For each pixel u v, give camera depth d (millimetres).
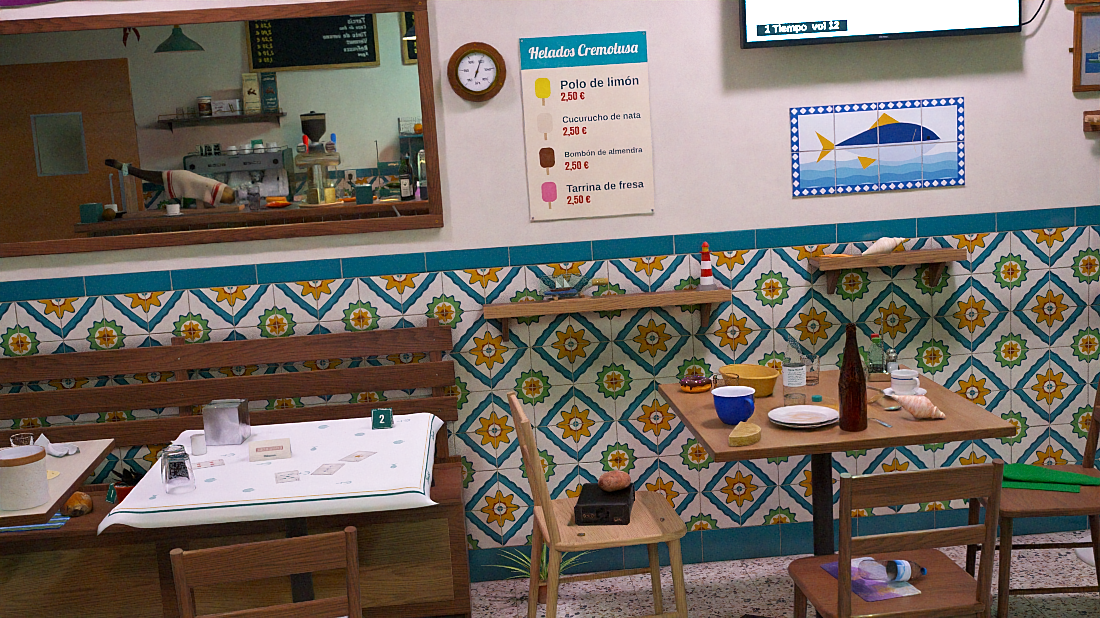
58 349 4249
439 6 4165
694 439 4459
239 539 3969
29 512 3125
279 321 4288
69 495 3315
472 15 4177
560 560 3543
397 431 3673
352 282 4286
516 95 4228
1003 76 4338
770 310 4406
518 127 4245
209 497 3140
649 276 4358
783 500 4518
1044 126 4375
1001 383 4509
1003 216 4414
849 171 4344
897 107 4321
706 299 4241
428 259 4292
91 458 3590
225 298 4262
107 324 4248
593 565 4504
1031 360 4504
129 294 4238
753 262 4375
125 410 4239
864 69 4299
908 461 4529
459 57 4162
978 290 4449
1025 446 4552
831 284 4347
